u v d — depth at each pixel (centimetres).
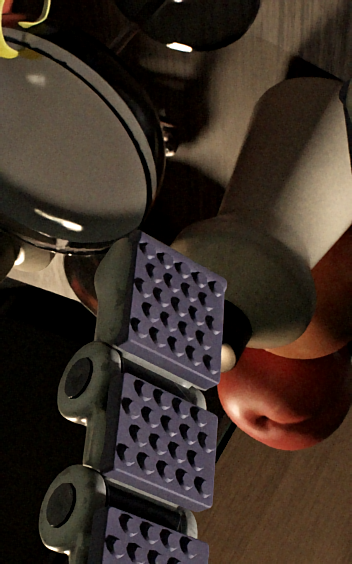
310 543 160.4
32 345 226.6
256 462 171.8
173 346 16.6
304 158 40.0
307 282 37.5
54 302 233.1
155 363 16.7
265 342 39.7
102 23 48.1
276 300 37.6
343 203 40.4
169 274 17.2
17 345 227.4
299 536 161.5
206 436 16.3
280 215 39.1
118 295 16.7
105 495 15.3
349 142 12.9
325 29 41.1
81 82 33.8
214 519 166.5
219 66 46.2
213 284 17.8
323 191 39.8
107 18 47.7
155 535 15.0
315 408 52.6
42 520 16.0
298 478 168.3
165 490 15.5
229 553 162.1
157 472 15.5
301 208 39.3
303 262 37.6
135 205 37.3
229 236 37.3
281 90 42.7
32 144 37.9
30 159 38.7
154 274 16.9
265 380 52.7
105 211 38.7
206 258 38.1
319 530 161.5
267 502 166.6
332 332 46.5
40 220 41.5
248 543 162.5
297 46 42.7
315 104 41.1
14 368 223.4
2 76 35.7
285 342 40.0
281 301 37.6
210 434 16.5
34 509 199.9
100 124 34.9
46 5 33.2
